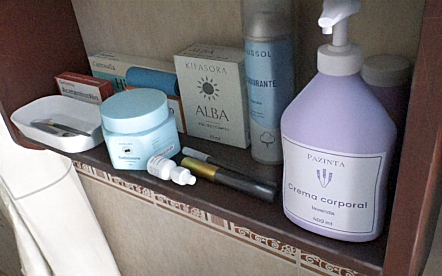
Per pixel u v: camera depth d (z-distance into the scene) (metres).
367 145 0.303
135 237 0.920
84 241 0.924
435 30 0.219
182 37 0.542
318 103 0.309
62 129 0.545
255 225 0.398
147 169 0.467
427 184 0.268
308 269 0.633
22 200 0.832
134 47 0.605
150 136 0.466
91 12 0.621
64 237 0.901
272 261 0.675
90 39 0.655
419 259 0.358
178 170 0.445
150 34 0.573
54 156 0.825
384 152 0.306
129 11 0.574
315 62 0.450
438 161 0.283
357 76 0.300
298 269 0.647
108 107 0.484
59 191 0.852
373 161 0.309
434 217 0.397
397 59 0.368
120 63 0.593
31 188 0.826
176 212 0.768
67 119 0.608
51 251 0.907
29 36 0.591
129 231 0.922
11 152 0.783
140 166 0.484
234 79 0.457
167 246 0.856
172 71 0.541
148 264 0.952
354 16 0.401
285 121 0.336
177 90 0.515
